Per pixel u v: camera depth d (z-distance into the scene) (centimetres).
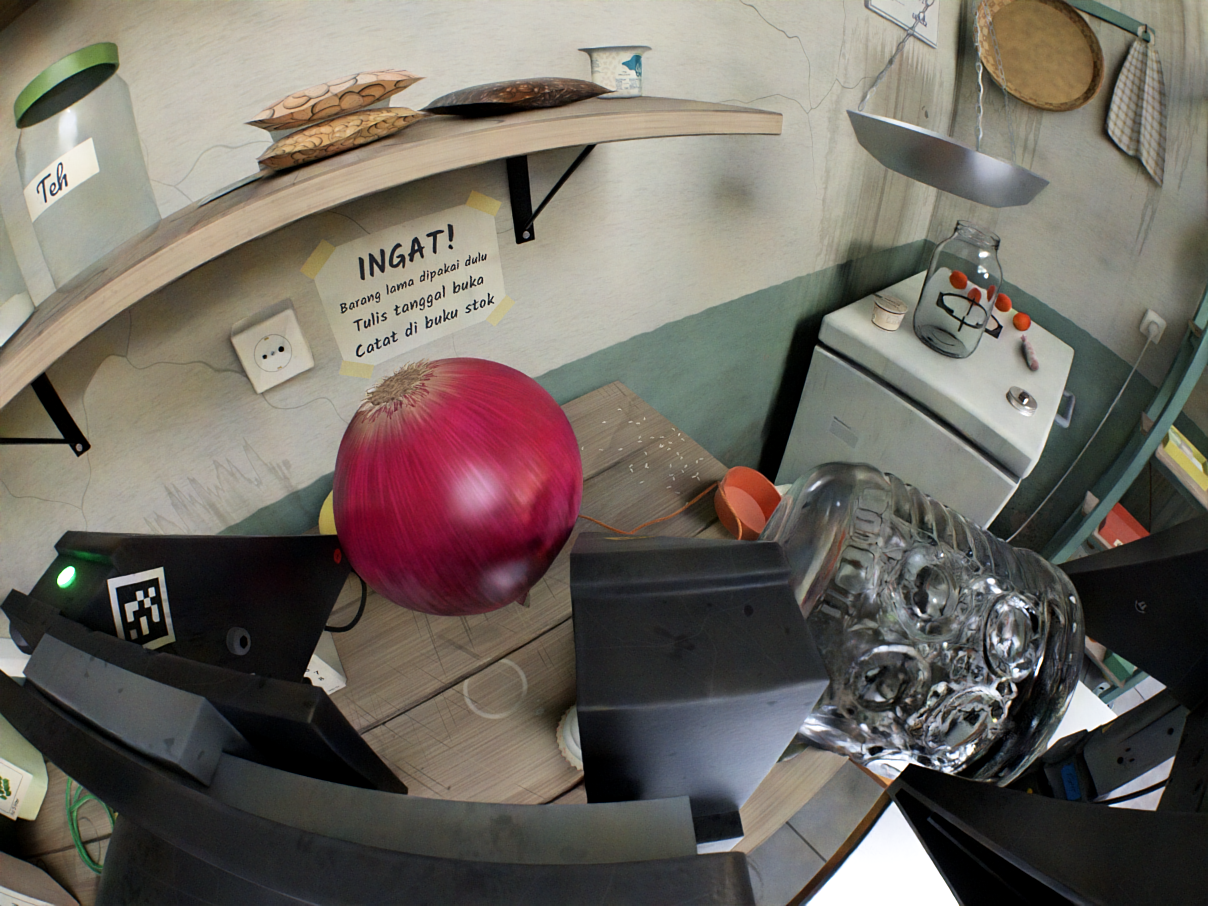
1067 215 76.2
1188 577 5.5
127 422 33.3
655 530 54.0
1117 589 8.1
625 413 68.5
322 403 49.2
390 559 10.9
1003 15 54.5
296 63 26.1
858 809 89.2
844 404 94.9
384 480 10.7
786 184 72.6
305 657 10.5
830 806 91.3
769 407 116.9
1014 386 70.6
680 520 54.9
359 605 47.2
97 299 12.4
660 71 47.2
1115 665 80.1
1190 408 58.9
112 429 32.1
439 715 39.1
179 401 36.9
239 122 26.4
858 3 52.0
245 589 8.4
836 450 102.4
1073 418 99.3
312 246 38.6
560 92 26.3
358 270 43.2
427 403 11.3
